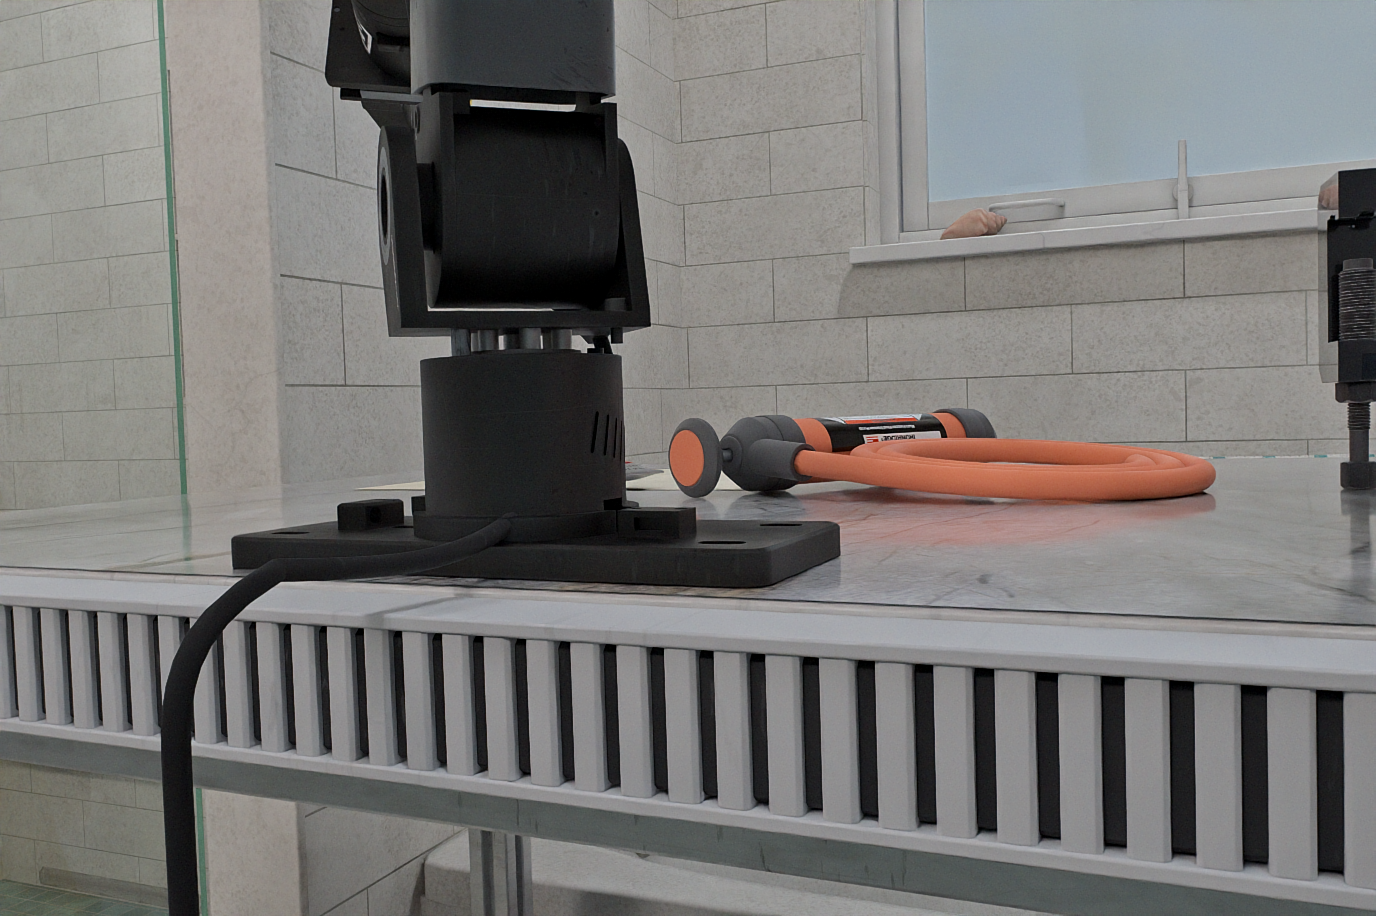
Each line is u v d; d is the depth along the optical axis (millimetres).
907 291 1760
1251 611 251
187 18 1061
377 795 355
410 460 1231
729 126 1857
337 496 718
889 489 635
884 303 1774
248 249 1047
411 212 348
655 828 316
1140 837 226
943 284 1738
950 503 538
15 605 359
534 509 343
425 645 296
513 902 1056
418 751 298
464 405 344
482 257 357
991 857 237
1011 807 236
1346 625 237
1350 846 211
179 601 332
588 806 276
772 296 1843
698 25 1869
